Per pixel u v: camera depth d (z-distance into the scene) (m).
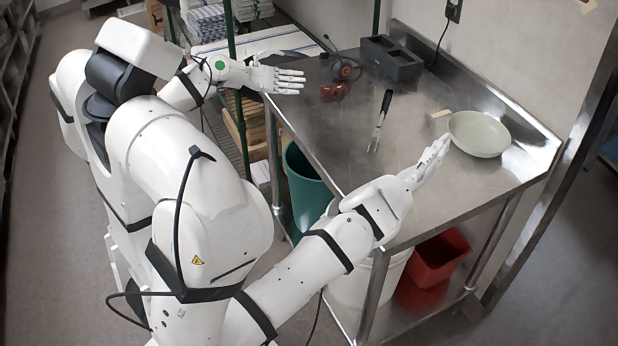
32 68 3.458
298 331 1.663
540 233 1.260
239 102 1.498
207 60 1.026
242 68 1.077
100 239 1.988
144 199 0.551
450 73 1.291
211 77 0.998
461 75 1.245
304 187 1.471
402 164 1.047
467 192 0.977
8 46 2.688
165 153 0.408
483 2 1.084
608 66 0.774
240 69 1.072
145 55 0.452
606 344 1.506
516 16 0.991
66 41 3.843
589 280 1.762
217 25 2.024
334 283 1.409
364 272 1.233
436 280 1.477
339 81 1.328
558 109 0.975
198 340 0.457
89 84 0.510
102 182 0.582
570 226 2.019
